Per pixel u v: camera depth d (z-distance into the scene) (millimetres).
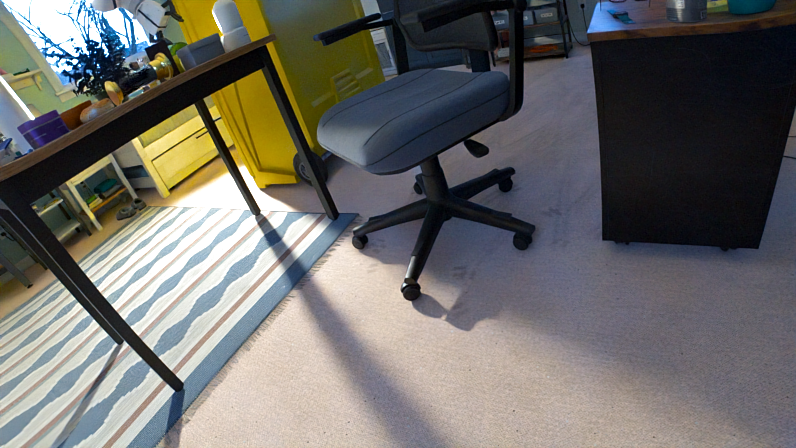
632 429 607
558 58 2681
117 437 901
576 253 1032
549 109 1915
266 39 1186
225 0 1100
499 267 1082
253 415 882
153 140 2614
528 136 1719
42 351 1400
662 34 614
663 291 829
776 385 560
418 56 3375
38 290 2055
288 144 1879
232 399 941
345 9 1955
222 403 937
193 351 1139
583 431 640
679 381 643
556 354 799
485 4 748
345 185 1847
